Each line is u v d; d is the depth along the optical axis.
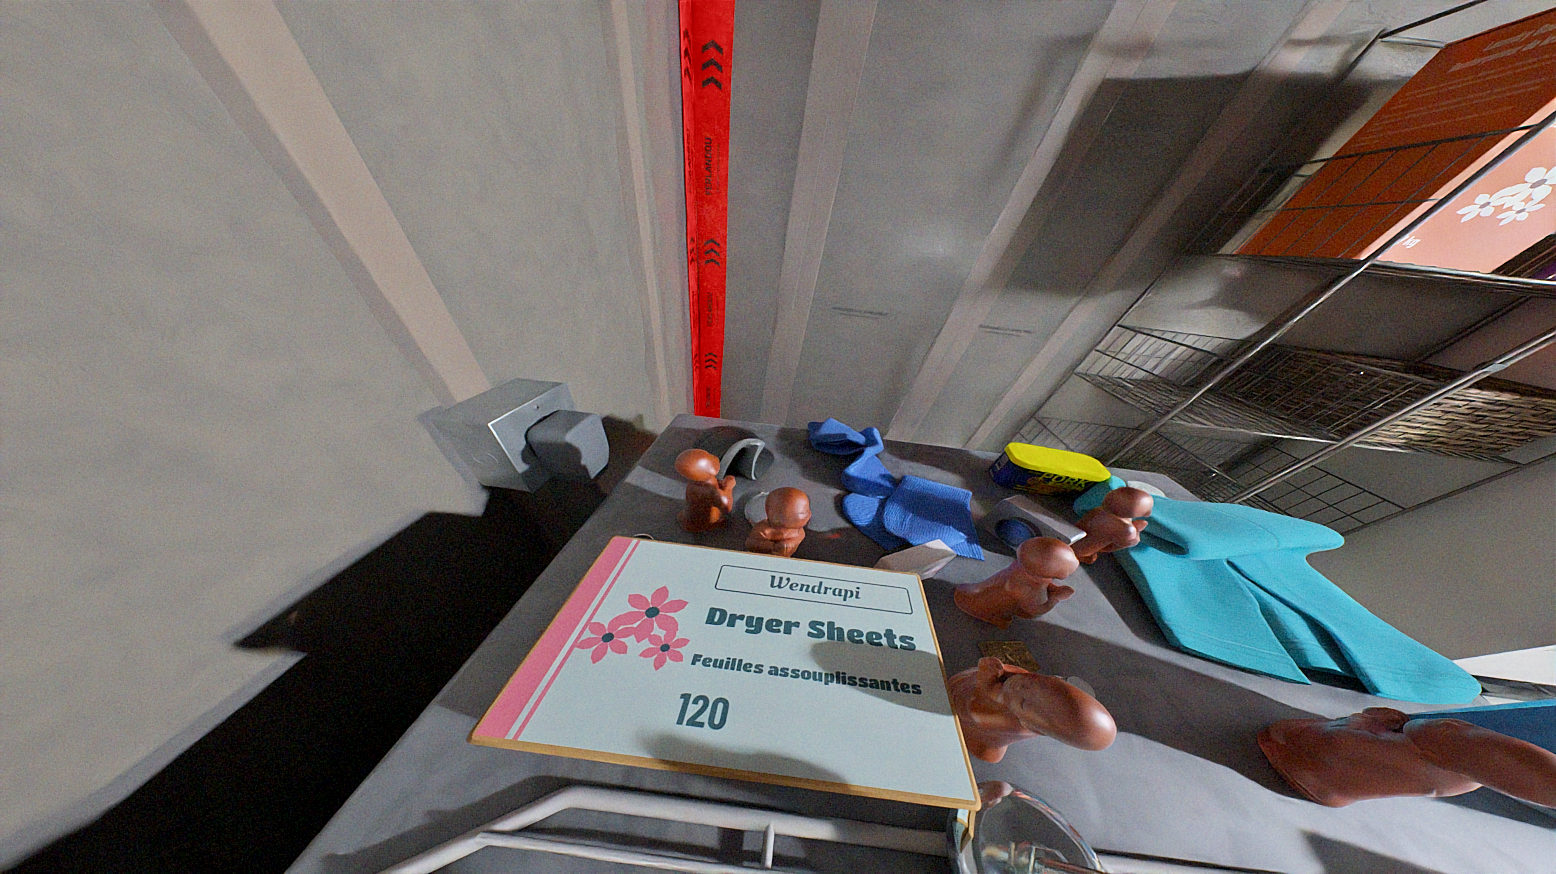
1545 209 0.392
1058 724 0.127
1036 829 0.142
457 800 0.148
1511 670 0.665
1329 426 0.629
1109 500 0.266
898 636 0.175
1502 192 0.388
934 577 0.275
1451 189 0.393
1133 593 0.282
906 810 0.159
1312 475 0.870
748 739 0.133
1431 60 0.428
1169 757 0.188
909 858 0.147
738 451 0.348
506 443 0.283
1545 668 0.644
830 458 0.408
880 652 0.167
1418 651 0.241
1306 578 0.305
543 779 0.156
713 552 0.207
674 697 0.142
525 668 0.146
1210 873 0.148
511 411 0.281
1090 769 0.180
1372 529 0.767
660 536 0.282
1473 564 0.651
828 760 0.130
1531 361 0.640
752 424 0.460
